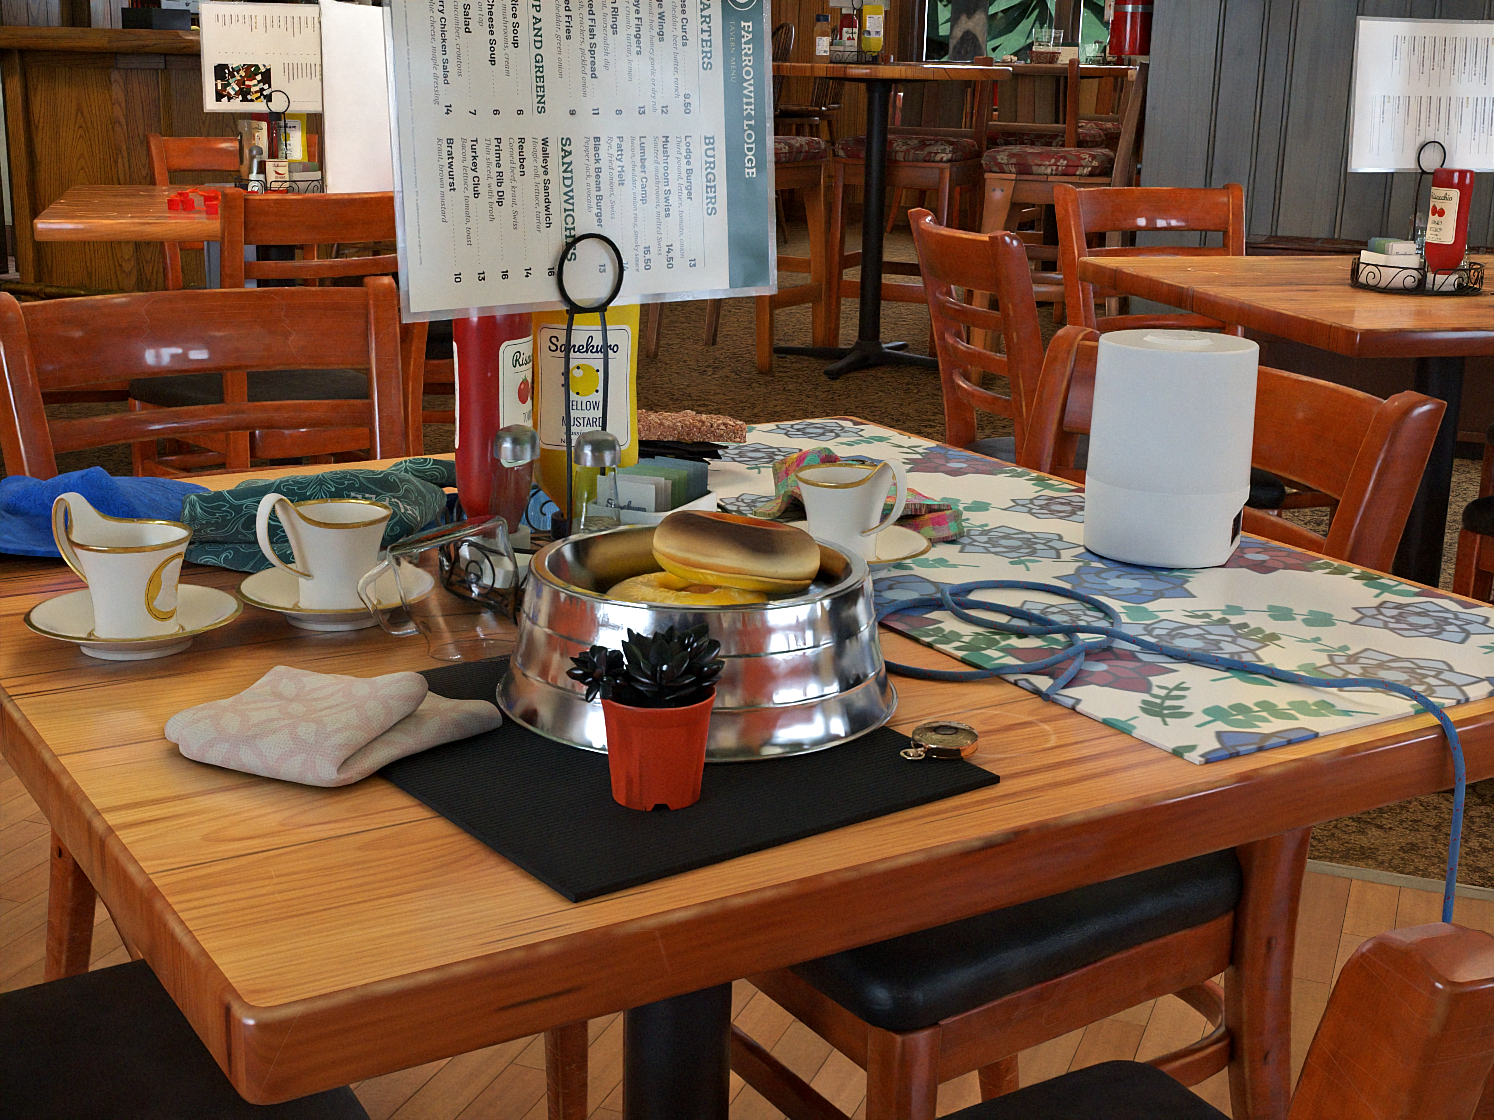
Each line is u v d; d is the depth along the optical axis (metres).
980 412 6.116
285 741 0.925
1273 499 3.023
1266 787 0.983
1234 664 1.130
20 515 1.348
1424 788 1.053
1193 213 3.991
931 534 1.407
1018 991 1.457
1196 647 1.171
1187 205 3.990
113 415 1.976
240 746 0.932
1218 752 0.996
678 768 0.893
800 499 1.445
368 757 0.931
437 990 0.749
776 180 6.663
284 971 0.745
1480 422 5.513
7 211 9.614
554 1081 1.894
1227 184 4.002
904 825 0.899
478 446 1.253
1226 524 1.348
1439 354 2.635
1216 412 1.320
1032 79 7.949
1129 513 1.347
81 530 1.128
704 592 1.056
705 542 1.023
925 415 6.044
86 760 0.955
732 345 7.359
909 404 6.225
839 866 0.852
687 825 0.883
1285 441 1.660
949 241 2.938
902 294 7.031
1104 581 1.313
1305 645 1.181
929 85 7.299
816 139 6.841
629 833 0.873
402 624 1.188
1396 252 2.993
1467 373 5.495
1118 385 1.338
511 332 1.242
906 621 1.210
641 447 1.560
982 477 1.625
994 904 0.899
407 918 0.792
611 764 0.904
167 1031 1.255
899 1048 1.384
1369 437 1.531
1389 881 2.689
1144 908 1.526
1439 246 2.979
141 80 7.178
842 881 0.847
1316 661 1.150
